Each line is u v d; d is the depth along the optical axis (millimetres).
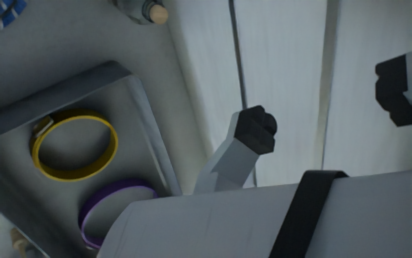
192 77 439
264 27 244
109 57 395
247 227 100
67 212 484
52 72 367
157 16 292
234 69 321
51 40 349
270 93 285
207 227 113
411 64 99
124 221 156
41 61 355
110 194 483
